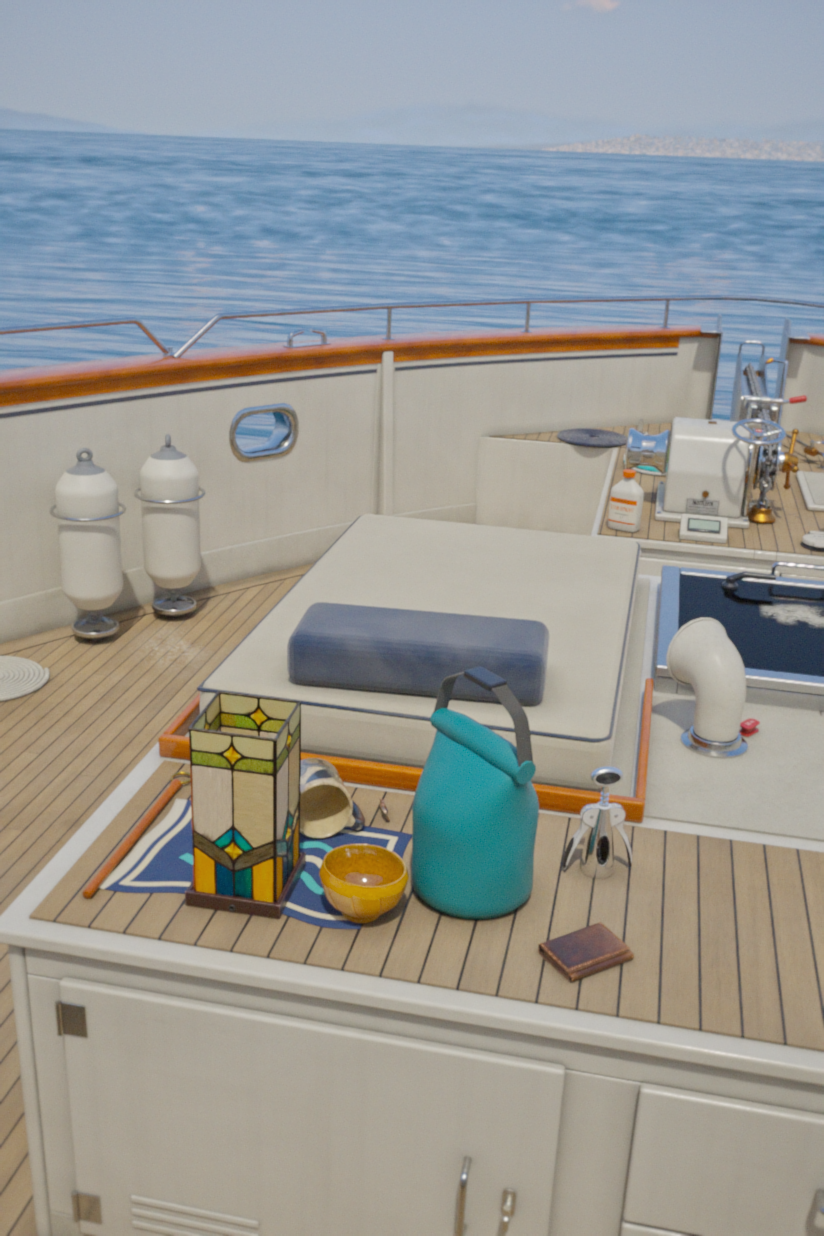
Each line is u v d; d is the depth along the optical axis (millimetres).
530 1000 1571
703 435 4147
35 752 3401
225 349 4580
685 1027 1535
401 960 1636
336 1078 1636
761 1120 1515
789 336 5465
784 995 1598
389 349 4892
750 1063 1494
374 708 2105
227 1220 1769
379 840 1913
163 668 3969
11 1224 1932
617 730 2313
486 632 2164
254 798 1656
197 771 1657
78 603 4059
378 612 2237
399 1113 1634
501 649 2096
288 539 4890
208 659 4051
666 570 3039
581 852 1905
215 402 4472
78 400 4073
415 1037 1606
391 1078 1616
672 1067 1537
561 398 5451
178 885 1778
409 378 5019
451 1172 1652
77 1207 1824
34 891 1762
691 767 2184
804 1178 1532
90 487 3909
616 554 2938
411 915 1733
